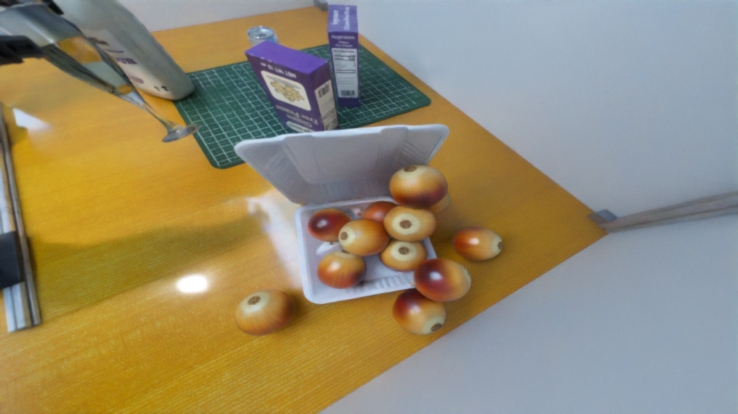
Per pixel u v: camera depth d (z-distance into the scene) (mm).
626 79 330
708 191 333
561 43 362
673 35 276
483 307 388
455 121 588
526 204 486
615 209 450
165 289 374
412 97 617
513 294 393
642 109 335
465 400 208
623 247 368
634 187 402
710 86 277
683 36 271
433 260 324
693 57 274
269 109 568
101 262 387
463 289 295
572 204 492
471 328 343
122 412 304
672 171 350
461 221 459
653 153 355
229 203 450
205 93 581
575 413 151
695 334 165
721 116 284
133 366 326
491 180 510
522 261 428
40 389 310
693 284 215
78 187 448
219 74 617
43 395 307
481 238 362
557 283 354
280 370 334
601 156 414
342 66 470
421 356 332
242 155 217
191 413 307
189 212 437
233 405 313
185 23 708
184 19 699
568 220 474
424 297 328
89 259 388
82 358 327
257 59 364
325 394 324
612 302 245
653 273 261
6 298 339
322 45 704
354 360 344
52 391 310
